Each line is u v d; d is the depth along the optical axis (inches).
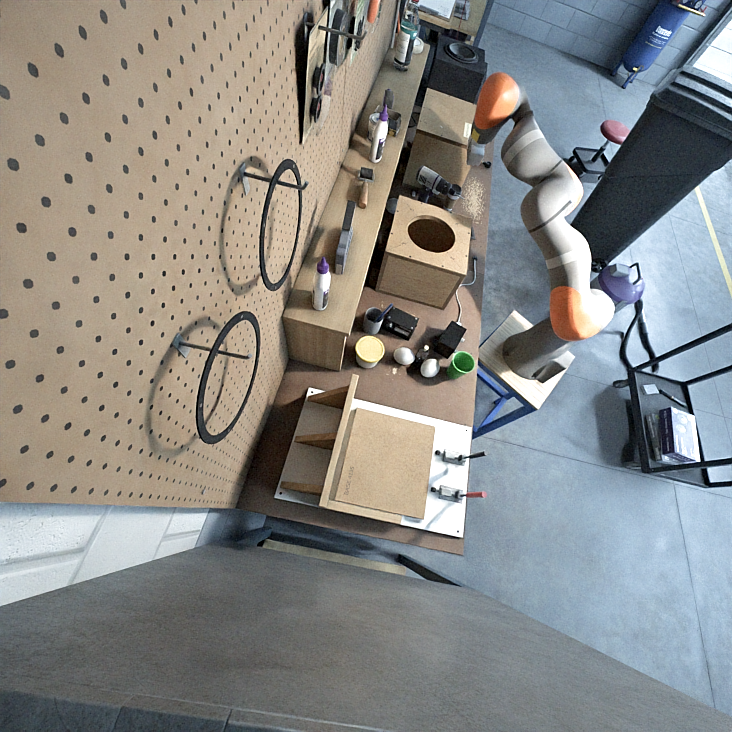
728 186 158.84
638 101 177.54
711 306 119.66
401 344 48.12
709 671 70.24
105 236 10.44
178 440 18.81
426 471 40.30
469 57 75.01
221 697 8.31
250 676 9.57
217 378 22.04
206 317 18.36
